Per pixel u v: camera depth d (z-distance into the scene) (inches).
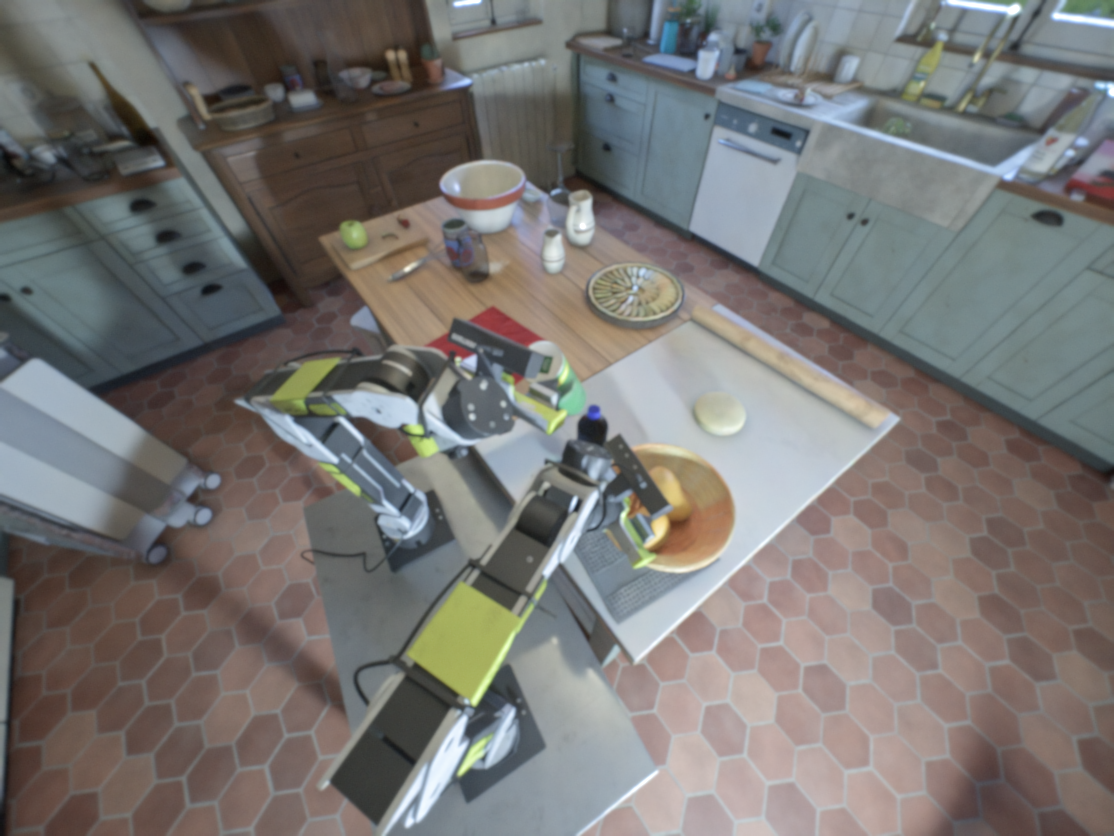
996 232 65.46
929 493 69.62
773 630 57.72
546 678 28.60
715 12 95.54
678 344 41.05
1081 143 59.84
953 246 70.22
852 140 72.80
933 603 59.39
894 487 70.36
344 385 17.21
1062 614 58.19
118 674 56.14
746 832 45.79
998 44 68.35
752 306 99.58
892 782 48.02
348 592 32.28
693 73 93.25
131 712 53.51
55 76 69.50
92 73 71.48
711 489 29.52
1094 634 56.64
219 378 88.83
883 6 77.89
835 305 91.02
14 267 66.21
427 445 17.61
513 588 15.18
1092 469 71.67
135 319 79.98
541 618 30.89
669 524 27.68
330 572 33.23
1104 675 53.84
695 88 90.56
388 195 96.67
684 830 45.98
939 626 57.61
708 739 50.69
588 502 17.34
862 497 69.44
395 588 32.39
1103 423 66.45
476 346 16.43
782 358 37.28
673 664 55.50
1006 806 46.62
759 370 38.75
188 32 74.54
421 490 37.46
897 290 80.07
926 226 71.79
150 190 69.64
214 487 72.42
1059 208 57.96
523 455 33.67
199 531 68.13
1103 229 56.75
